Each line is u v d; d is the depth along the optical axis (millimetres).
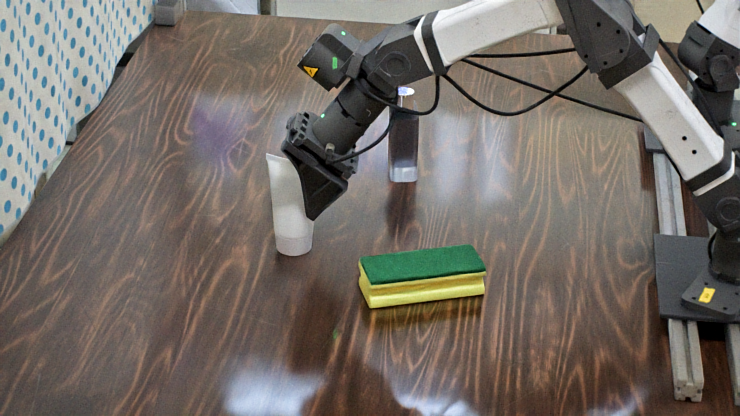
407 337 1781
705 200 1770
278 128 2277
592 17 1681
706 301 1778
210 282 1882
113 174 2134
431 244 1977
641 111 1744
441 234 2001
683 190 2125
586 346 1772
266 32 2615
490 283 1893
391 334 1786
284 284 1881
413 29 1800
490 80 2452
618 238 2001
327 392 1681
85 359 1728
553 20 1706
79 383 1686
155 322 1799
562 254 1961
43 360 1725
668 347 1774
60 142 2182
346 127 1836
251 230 2000
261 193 2092
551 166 2183
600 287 1890
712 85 2171
